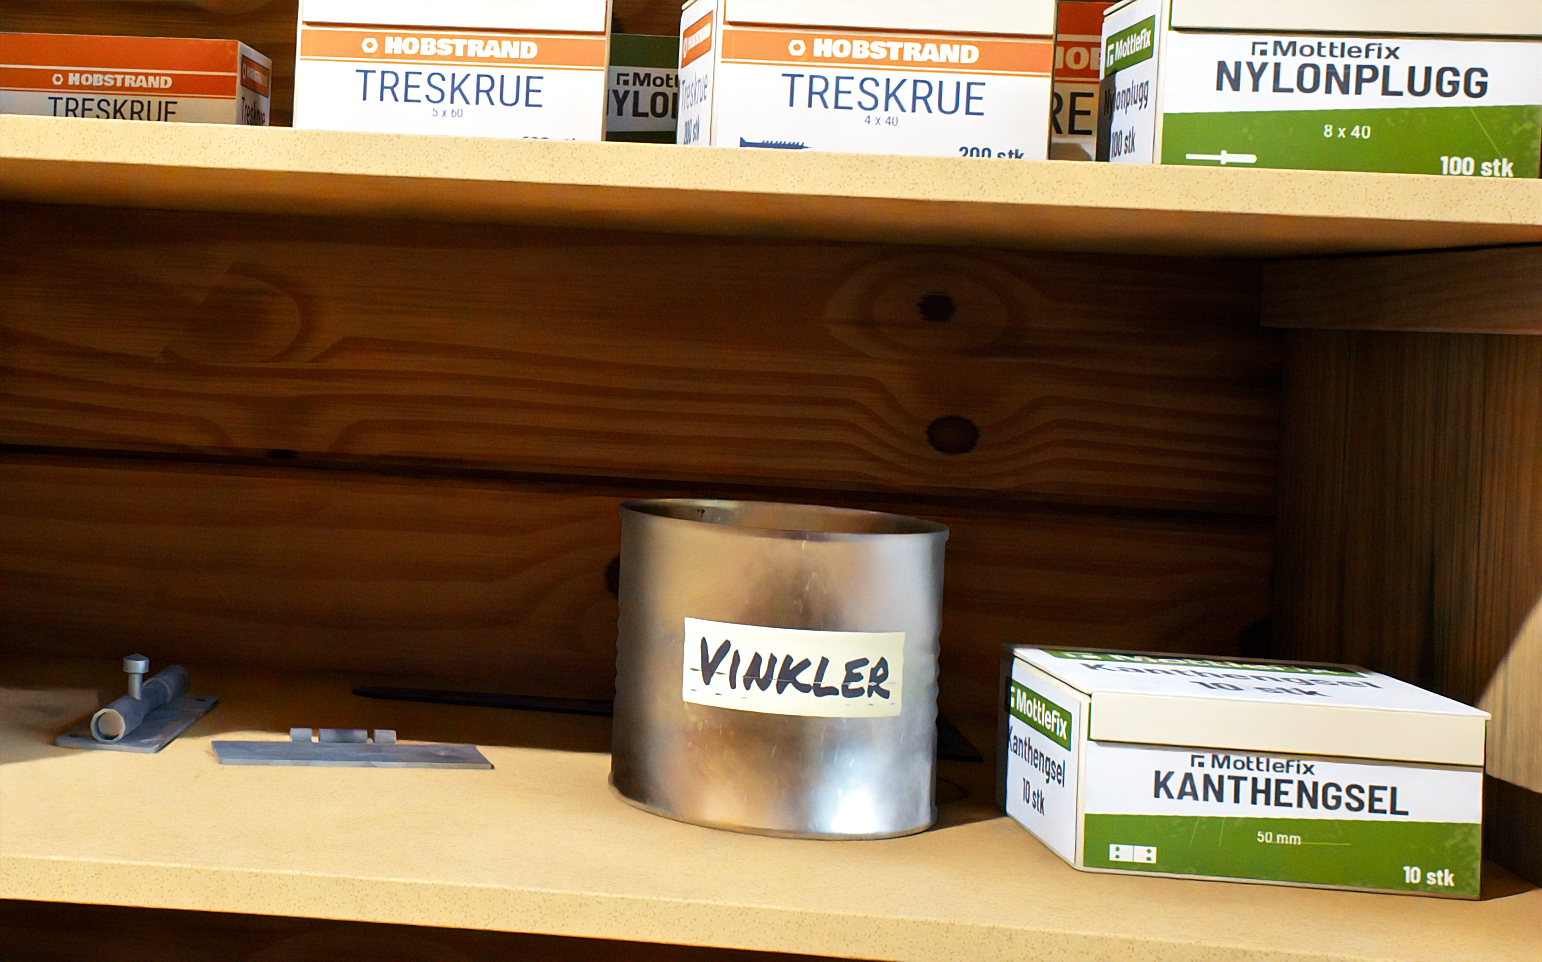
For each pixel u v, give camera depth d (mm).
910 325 894
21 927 914
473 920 587
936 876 624
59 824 629
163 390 913
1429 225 587
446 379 905
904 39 662
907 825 670
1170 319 888
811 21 660
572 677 902
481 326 905
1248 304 886
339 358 908
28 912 914
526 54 703
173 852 604
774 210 668
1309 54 631
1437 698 659
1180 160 634
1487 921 617
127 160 594
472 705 844
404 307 907
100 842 611
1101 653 707
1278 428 885
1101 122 697
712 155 584
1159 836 639
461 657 905
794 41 662
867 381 895
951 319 893
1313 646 838
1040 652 701
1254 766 639
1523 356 686
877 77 662
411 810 667
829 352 896
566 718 828
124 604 913
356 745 750
